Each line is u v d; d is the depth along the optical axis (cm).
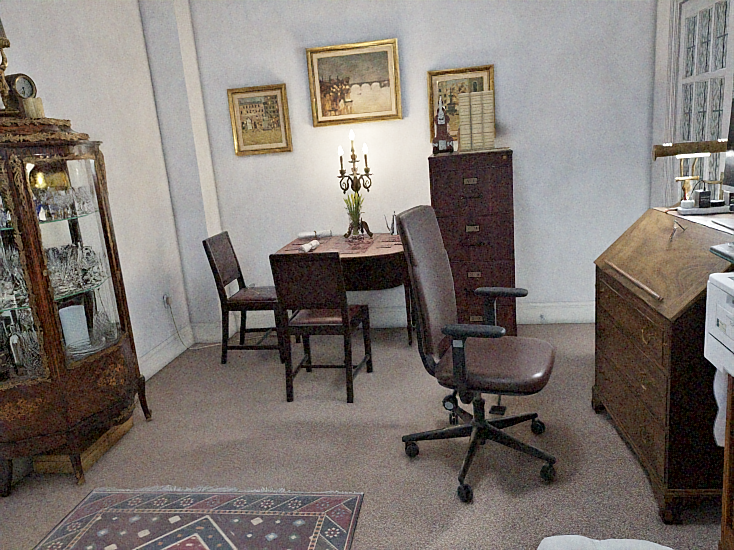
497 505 237.6
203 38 440.3
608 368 280.3
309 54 427.1
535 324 445.8
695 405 209.2
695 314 201.9
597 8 393.0
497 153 356.1
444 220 371.5
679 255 228.0
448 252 375.9
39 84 316.4
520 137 419.6
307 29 426.4
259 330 450.8
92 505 261.2
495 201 363.6
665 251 239.3
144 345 403.6
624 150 410.5
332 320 342.1
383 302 465.3
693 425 211.0
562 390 333.4
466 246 369.5
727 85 288.7
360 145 439.5
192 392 374.1
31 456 291.6
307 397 352.0
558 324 441.6
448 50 414.0
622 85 401.2
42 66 319.3
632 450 268.8
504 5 401.6
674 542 210.3
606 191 418.6
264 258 473.2
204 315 465.6
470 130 370.0
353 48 421.3
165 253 436.1
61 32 335.7
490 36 407.5
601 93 404.5
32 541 241.5
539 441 282.3
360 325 470.9
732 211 249.8
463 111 367.6
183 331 455.4
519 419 282.7
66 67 338.2
